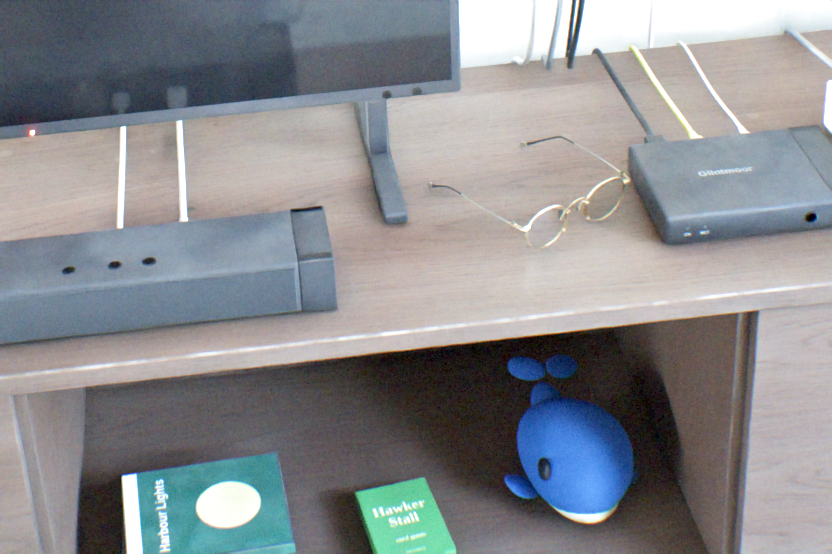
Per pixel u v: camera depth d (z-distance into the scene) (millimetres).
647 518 1683
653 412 1800
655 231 1491
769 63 1754
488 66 1791
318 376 1921
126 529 1643
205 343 1390
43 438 1503
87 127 1575
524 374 1760
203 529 1636
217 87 1568
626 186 1561
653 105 1692
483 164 1613
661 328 1727
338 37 1555
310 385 1907
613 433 1668
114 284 1382
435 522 1663
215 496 1677
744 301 1406
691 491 1675
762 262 1438
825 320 1439
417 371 1916
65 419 1691
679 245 1469
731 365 1489
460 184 1584
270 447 1817
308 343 1383
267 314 1412
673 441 1726
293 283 1396
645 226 1499
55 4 1512
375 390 1891
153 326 1406
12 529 1462
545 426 1679
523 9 1905
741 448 1521
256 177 1620
